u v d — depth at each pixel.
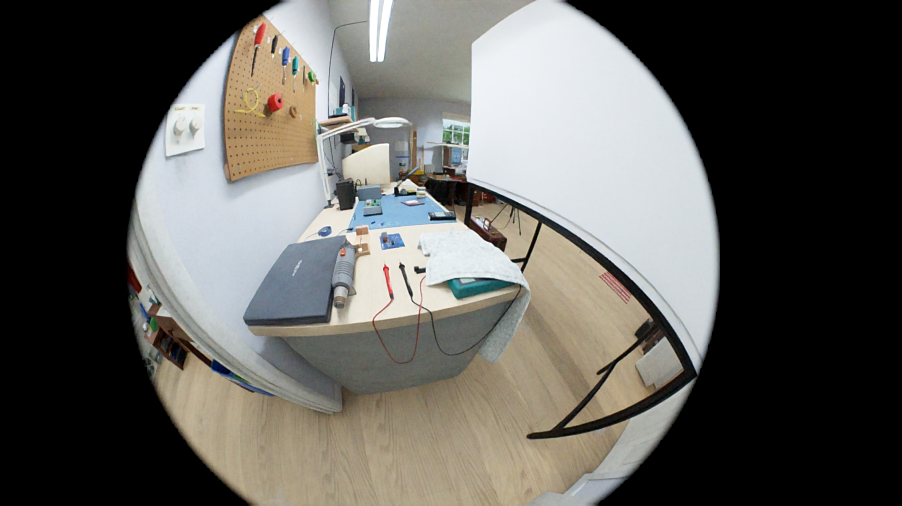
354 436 0.485
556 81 0.183
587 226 0.293
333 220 0.706
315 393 0.441
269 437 0.300
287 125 0.370
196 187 0.092
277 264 0.366
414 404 0.670
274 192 0.413
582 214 0.301
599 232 0.259
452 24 0.374
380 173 1.169
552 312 1.139
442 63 1.086
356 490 0.223
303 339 0.309
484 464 0.366
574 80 0.131
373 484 0.274
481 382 0.761
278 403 0.503
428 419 0.602
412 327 0.367
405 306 0.320
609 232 0.230
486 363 0.858
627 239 0.182
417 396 0.708
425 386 0.757
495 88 0.425
